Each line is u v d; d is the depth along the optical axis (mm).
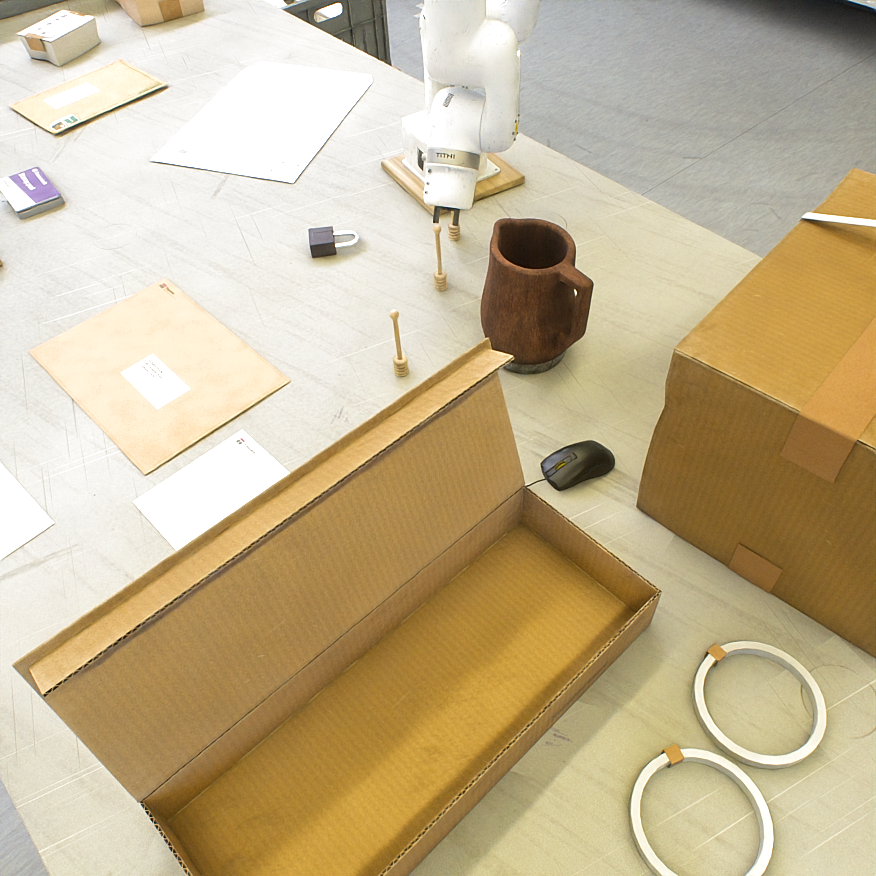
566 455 957
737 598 857
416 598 838
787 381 706
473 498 824
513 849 704
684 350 736
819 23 3533
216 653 673
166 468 997
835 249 827
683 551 897
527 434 1016
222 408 1056
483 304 1044
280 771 749
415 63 3400
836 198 888
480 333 1141
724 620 841
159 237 1315
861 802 720
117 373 1105
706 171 2797
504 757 698
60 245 1309
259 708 727
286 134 1502
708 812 719
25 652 840
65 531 939
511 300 992
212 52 1757
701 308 1162
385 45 2438
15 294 1229
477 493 825
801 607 837
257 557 668
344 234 1284
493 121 1076
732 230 2571
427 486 773
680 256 1242
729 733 764
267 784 742
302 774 747
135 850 712
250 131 1510
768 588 853
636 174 2798
